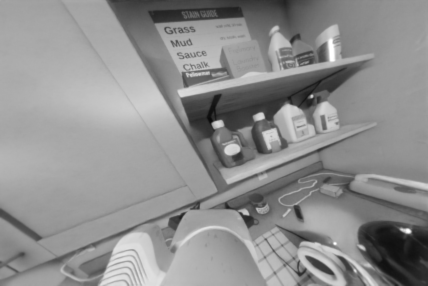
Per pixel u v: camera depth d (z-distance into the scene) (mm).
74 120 162
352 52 407
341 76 462
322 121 458
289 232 400
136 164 194
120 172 189
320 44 399
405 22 304
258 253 362
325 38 383
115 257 61
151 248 66
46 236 177
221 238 75
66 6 136
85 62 154
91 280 441
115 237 485
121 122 177
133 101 170
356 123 494
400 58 335
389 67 358
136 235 69
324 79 434
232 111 527
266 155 405
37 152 157
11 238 160
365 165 541
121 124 178
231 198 612
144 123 186
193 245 70
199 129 500
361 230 266
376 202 412
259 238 409
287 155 339
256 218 503
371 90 413
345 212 412
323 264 253
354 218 382
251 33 488
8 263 153
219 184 577
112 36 152
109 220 191
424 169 397
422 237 198
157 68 419
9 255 163
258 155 437
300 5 464
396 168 456
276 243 376
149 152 196
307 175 716
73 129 163
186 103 271
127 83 165
